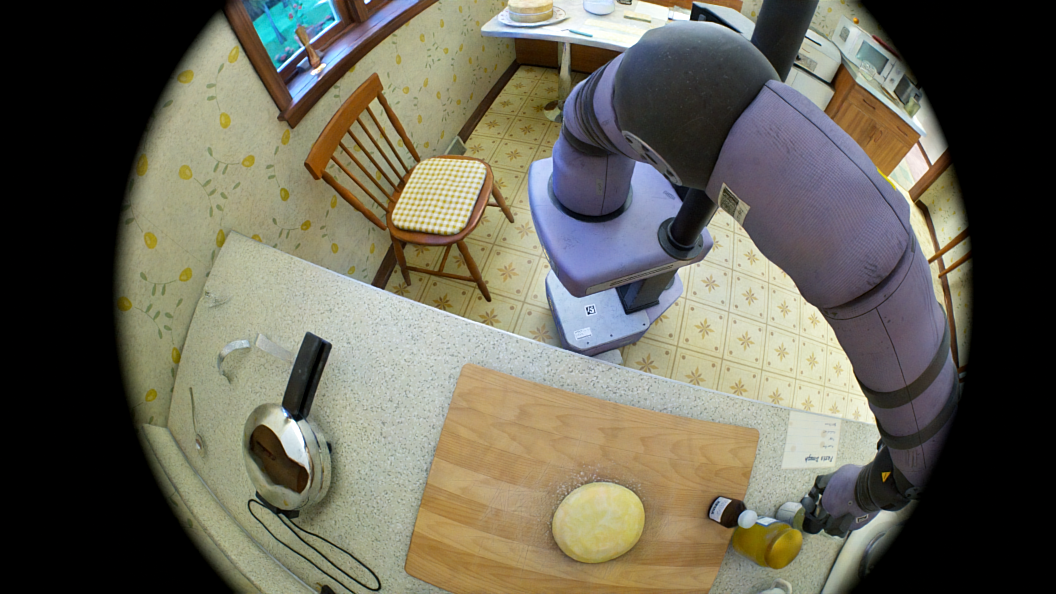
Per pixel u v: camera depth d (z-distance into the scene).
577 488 0.397
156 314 0.414
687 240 0.555
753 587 0.322
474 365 0.478
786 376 1.323
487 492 0.410
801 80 1.365
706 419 0.451
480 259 1.594
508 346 0.505
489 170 1.231
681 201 0.632
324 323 0.526
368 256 1.396
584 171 0.537
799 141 0.098
